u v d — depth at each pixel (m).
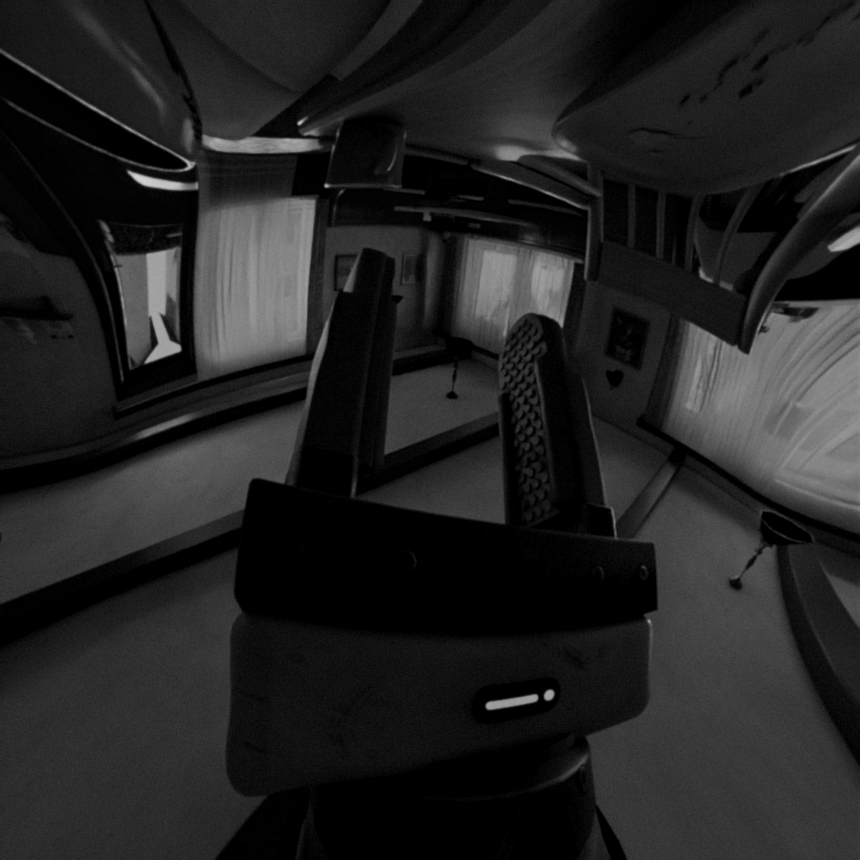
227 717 1.280
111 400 2.969
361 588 0.058
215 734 1.215
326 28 0.153
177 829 1.046
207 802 1.076
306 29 0.156
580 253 3.820
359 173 0.255
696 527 2.795
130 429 3.213
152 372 3.451
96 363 2.715
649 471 3.520
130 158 0.189
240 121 0.259
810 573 2.138
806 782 1.345
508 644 0.063
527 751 0.050
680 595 2.150
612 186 2.863
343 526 0.061
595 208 0.568
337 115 0.196
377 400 0.087
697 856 1.126
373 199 4.116
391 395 4.342
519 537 0.074
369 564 0.060
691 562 2.429
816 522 2.474
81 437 2.843
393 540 0.064
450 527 0.069
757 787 1.286
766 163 0.177
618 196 2.835
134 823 1.064
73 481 2.404
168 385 3.486
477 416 4.114
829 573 2.347
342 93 0.185
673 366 3.356
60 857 1.053
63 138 2.342
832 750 1.451
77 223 2.454
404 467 3.083
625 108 0.145
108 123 0.185
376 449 0.082
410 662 0.055
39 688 1.332
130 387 3.118
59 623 1.520
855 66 0.144
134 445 2.825
